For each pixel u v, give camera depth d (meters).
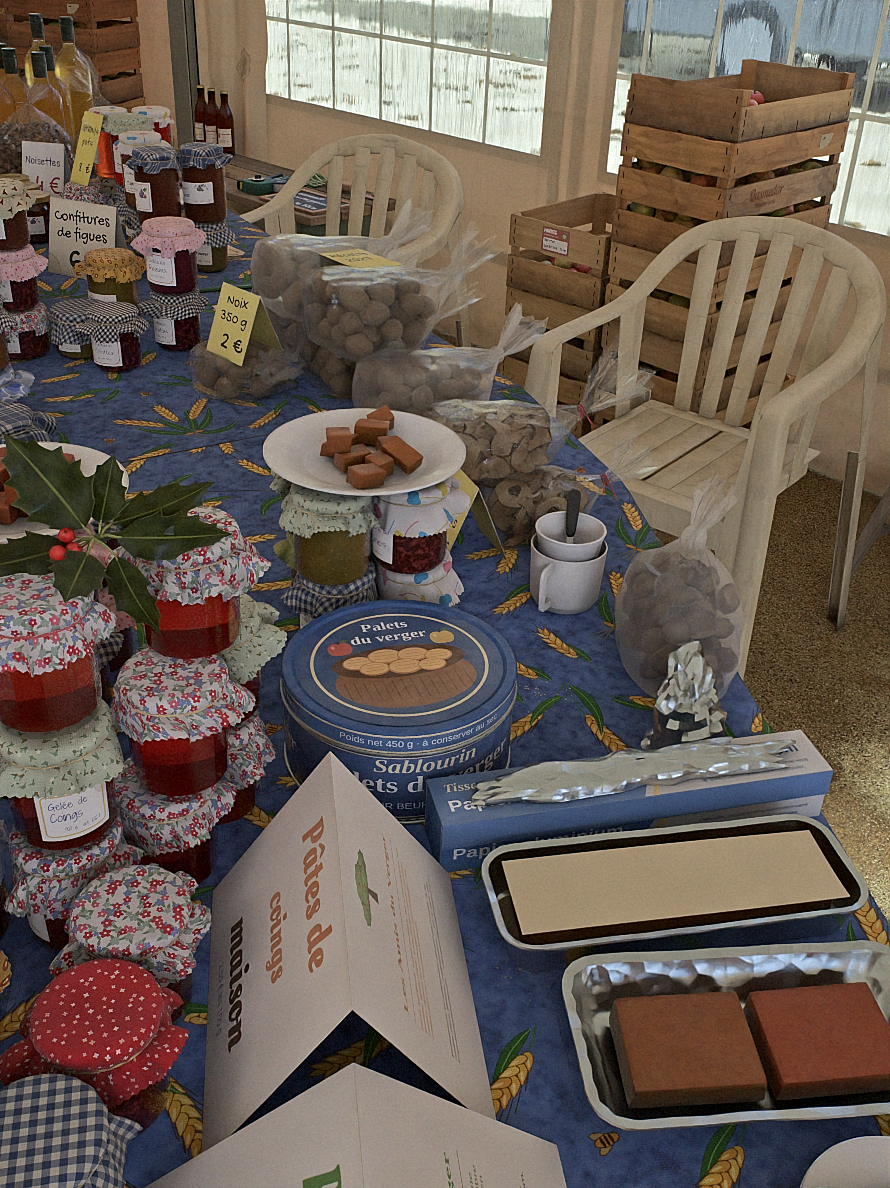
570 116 3.454
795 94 2.886
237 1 4.283
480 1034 0.740
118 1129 0.604
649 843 0.853
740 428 2.443
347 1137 0.580
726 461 2.300
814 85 2.846
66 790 0.695
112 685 1.039
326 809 0.743
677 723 0.955
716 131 2.535
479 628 0.980
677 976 0.761
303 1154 0.590
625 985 0.758
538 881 0.808
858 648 2.520
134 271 1.742
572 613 1.165
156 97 4.897
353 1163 0.567
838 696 2.366
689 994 0.743
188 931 0.710
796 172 2.800
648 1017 0.727
